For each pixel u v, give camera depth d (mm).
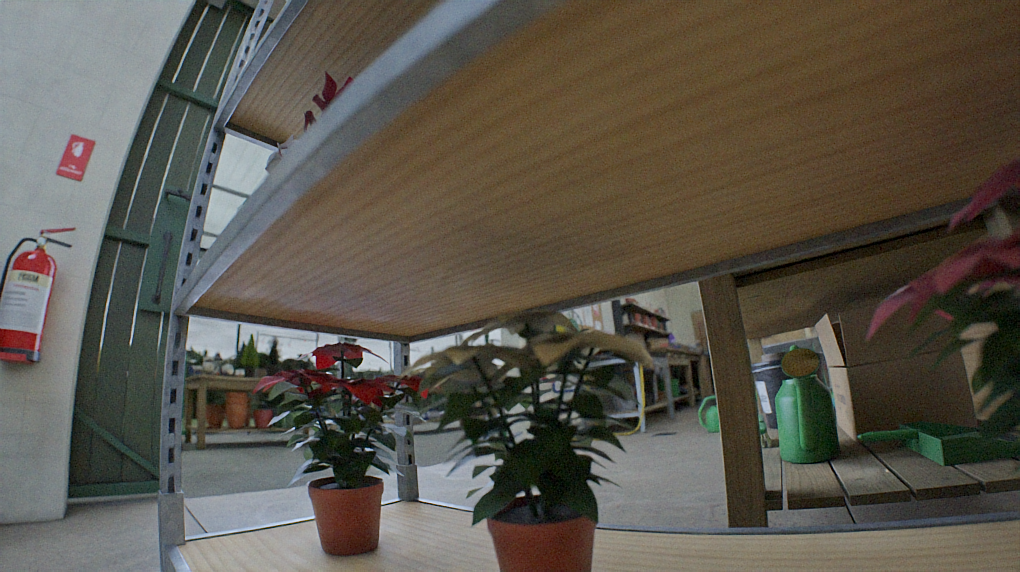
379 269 490
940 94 193
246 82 581
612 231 427
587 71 201
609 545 517
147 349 1437
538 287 625
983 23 134
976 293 230
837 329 1120
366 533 536
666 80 207
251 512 1270
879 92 200
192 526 1029
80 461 1109
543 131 254
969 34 143
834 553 340
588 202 358
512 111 232
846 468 617
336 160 237
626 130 255
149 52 1384
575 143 269
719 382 661
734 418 631
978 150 252
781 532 431
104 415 1229
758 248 509
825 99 213
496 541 377
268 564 454
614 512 1223
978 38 144
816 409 739
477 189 323
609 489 1549
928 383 697
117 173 1249
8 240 904
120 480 1212
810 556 351
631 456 2274
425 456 3023
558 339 376
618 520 1133
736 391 639
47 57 1027
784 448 792
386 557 516
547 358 317
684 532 513
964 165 279
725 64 192
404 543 579
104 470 1173
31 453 854
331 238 387
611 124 249
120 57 1274
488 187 321
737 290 751
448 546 565
